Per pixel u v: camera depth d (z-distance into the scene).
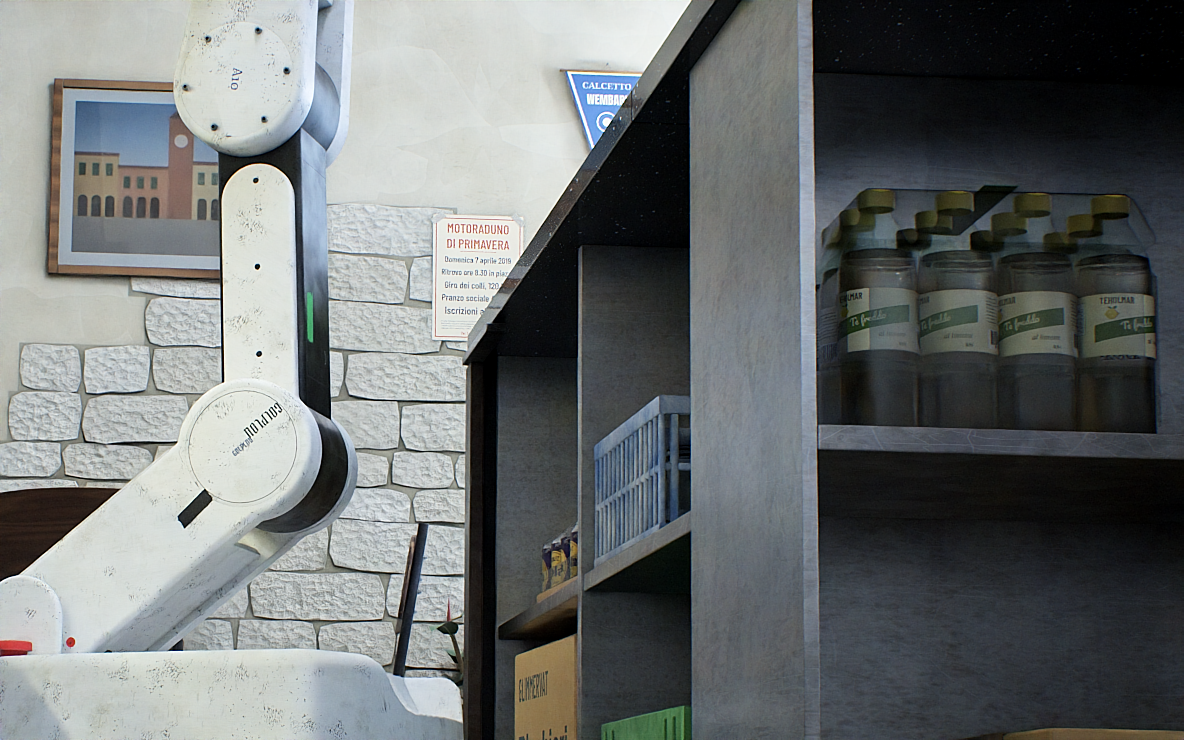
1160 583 2.420
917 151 2.463
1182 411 2.444
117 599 2.956
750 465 2.184
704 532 2.353
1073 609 2.411
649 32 6.302
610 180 2.875
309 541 6.068
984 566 2.411
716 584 2.299
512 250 6.193
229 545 2.955
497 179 6.226
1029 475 2.134
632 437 2.914
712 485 2.325
